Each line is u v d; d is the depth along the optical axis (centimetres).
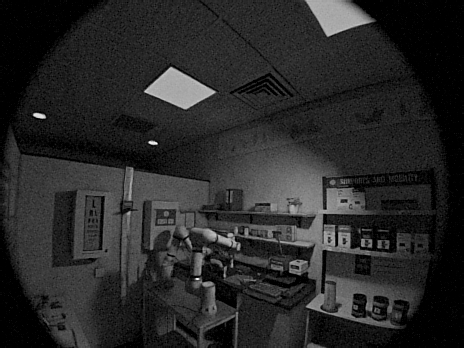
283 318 155.9
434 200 129.8
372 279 159.8
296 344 163.1
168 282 195.1
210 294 147.0
